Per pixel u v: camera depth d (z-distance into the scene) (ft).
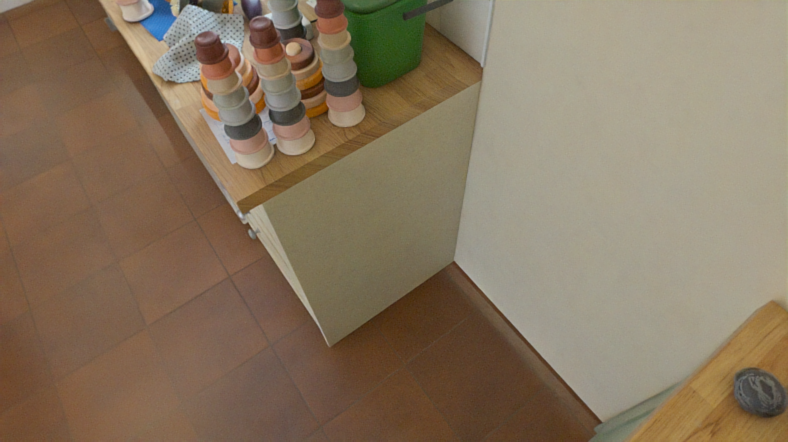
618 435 3.540
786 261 2.264
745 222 2.336
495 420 4.885
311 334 5.451
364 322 5.488
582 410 4.906
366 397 5.054
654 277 3.083
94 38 8.610
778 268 2.318
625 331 3.670
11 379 5.289
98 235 6.290
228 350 5.384
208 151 3.031
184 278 5.899
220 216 6.385
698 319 2.952
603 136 2.809
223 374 5.239
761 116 2.012
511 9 2.881
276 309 5.633
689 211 2.580
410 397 5.038
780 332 2.273
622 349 3.836
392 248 4.563
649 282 3.148
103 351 5.428
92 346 5.465
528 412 4.915
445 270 5.832
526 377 5.106
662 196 2.680
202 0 3.537
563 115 2.992
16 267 6.074
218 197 6.558
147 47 3.629
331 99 2.963
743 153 2.162
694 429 2.058
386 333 5.426
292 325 5.518
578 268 3.749
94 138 7.253
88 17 8.972
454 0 3.246
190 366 5.300
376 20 2.811
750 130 2.081
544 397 4.989
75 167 6.950
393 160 3.518
